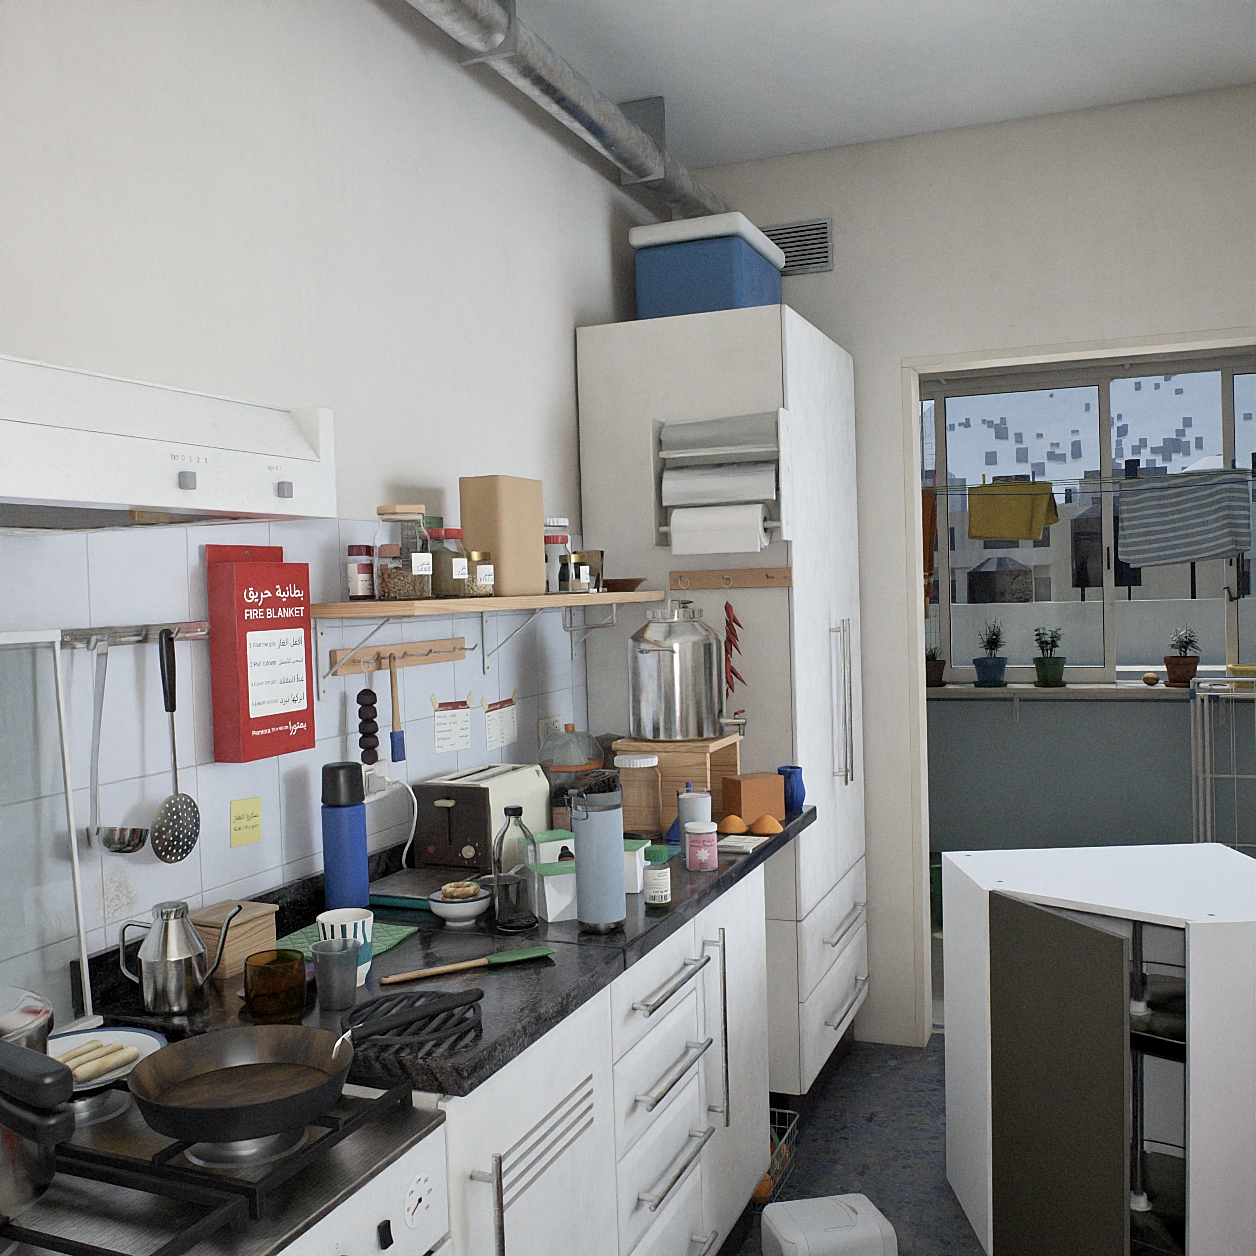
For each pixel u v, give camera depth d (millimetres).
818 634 3288
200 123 1956
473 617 2744
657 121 3364
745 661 3133
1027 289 3600
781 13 2879
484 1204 1522
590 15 2863
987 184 3631
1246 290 3378
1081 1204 2319
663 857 2122
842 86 3322
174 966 1647
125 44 1806
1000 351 3637
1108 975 2232
